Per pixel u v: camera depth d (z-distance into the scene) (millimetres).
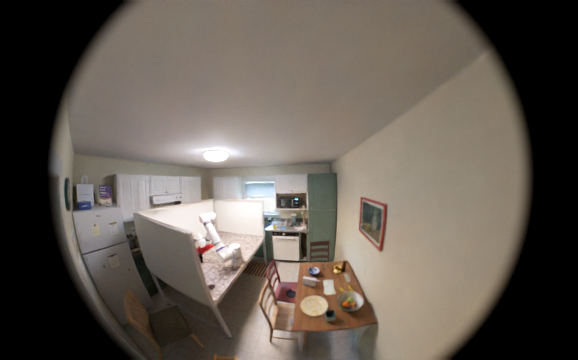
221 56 269
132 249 911
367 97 502
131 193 1113
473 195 179
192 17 108
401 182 678
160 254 800
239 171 3486
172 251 772
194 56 233
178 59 217
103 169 705
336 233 2560
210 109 576
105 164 739
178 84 326
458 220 237
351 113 686
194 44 191
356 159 1513
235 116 703
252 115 717
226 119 725
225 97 500
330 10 140
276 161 2678
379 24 142
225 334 766
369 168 1168
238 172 3489
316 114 731
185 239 750
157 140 808
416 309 275
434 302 198
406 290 420
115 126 351
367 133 998
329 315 719
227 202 2730
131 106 299
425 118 409
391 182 798
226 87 432
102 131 300
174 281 780
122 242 676
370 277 906
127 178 1052
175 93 369
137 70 161
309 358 533
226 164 2794
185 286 759
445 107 268
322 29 202
